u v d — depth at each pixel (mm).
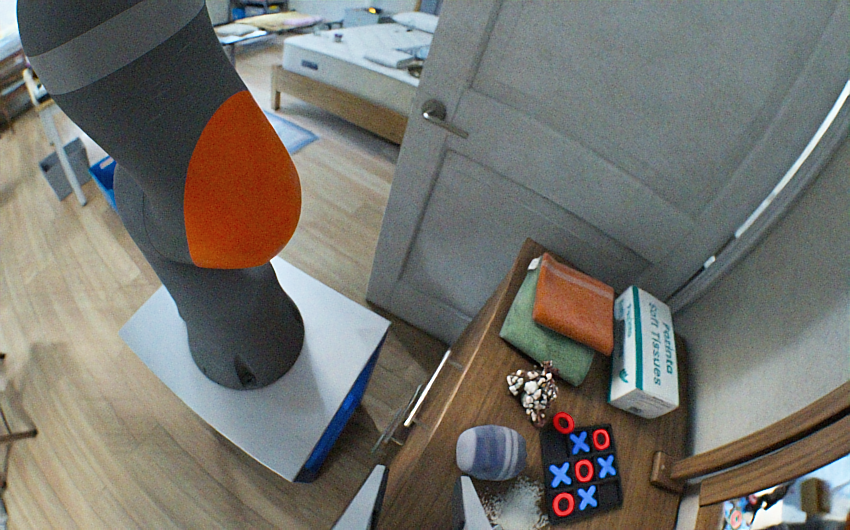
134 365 952
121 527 542
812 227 329
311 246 1587
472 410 410
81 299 999
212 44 173
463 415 402
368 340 640
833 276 252
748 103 408
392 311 1440
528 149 739
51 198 1221
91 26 80
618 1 433
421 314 1360
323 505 882
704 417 438
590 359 460
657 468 375
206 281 373
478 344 483
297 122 2286
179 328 532
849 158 234
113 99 124
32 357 721
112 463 680
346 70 1874
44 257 1007
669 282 766
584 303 500
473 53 640
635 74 515
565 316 470
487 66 657
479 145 788
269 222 280
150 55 125
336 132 2304
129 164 167
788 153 400
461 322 1280
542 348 464
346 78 1914
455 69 682
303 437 485
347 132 2337
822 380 210
